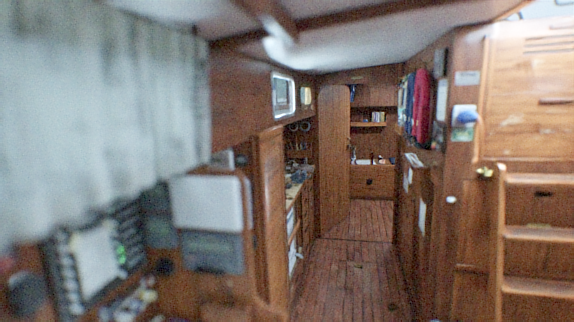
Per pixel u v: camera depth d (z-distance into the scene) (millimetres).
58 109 446
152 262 1004
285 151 3404
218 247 898
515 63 1377
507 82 1401
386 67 2949
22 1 395
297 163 3401
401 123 2488
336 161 3722
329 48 1616
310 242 3225
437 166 1673
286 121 2201
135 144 632
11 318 610
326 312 2321
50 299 687
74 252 729
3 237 391
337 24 965
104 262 815
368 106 4722
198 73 824
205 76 891
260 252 1550
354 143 5200
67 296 713
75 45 472
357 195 4808
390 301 2410
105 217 818
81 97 492
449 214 1589
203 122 859
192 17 799
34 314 633
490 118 1452
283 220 1954
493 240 1427
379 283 2670
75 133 502
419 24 1287
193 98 842
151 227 944
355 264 2963
